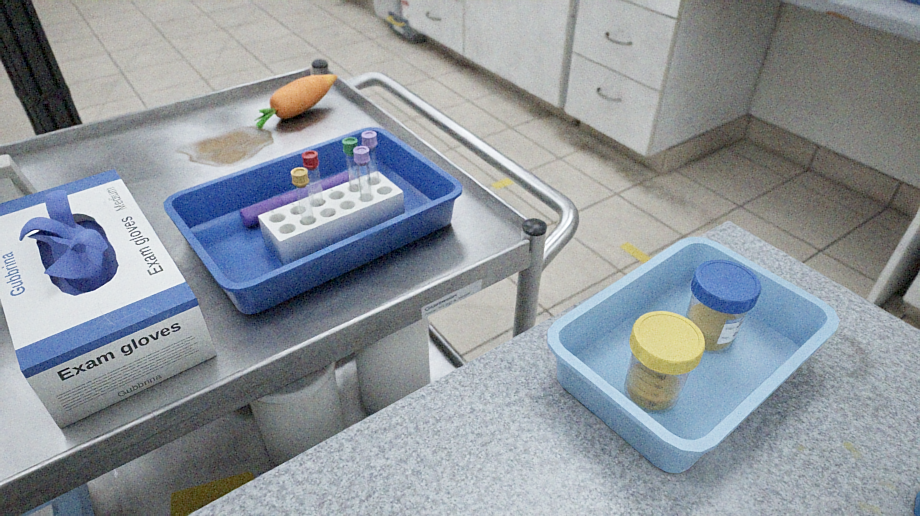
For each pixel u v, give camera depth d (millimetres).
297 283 574
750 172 2364
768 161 2425
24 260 521
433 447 418
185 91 2877
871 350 486
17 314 473
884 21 1441
